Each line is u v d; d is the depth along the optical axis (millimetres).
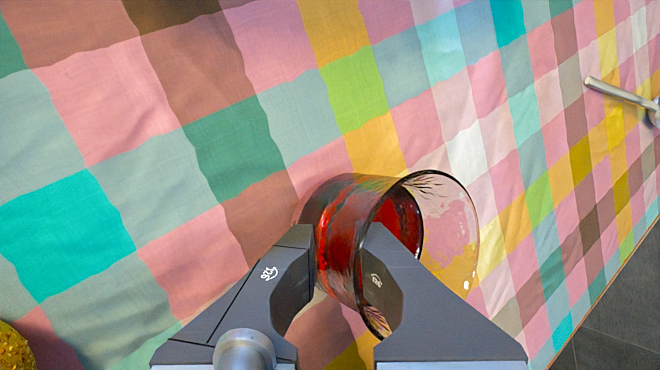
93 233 171
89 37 163
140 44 174
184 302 196
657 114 507
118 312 180
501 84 323
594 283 461
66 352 170
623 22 437
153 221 184
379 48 249
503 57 321
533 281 383
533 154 360
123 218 177
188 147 190
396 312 150
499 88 322
